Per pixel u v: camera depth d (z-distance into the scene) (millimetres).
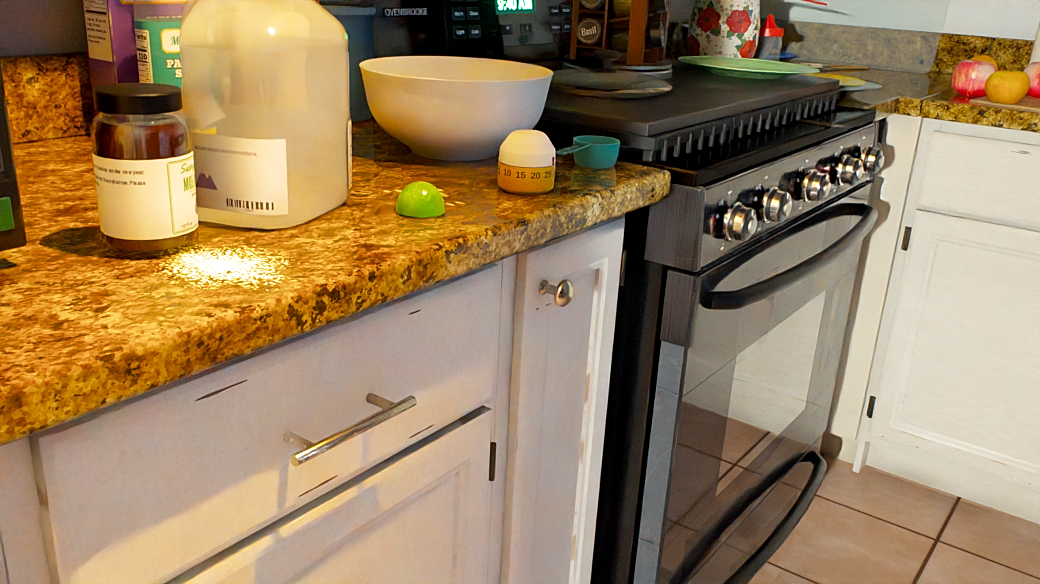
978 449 2018
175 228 722
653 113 1224
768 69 1733
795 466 1804
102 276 682
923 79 2230
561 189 1005
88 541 631
